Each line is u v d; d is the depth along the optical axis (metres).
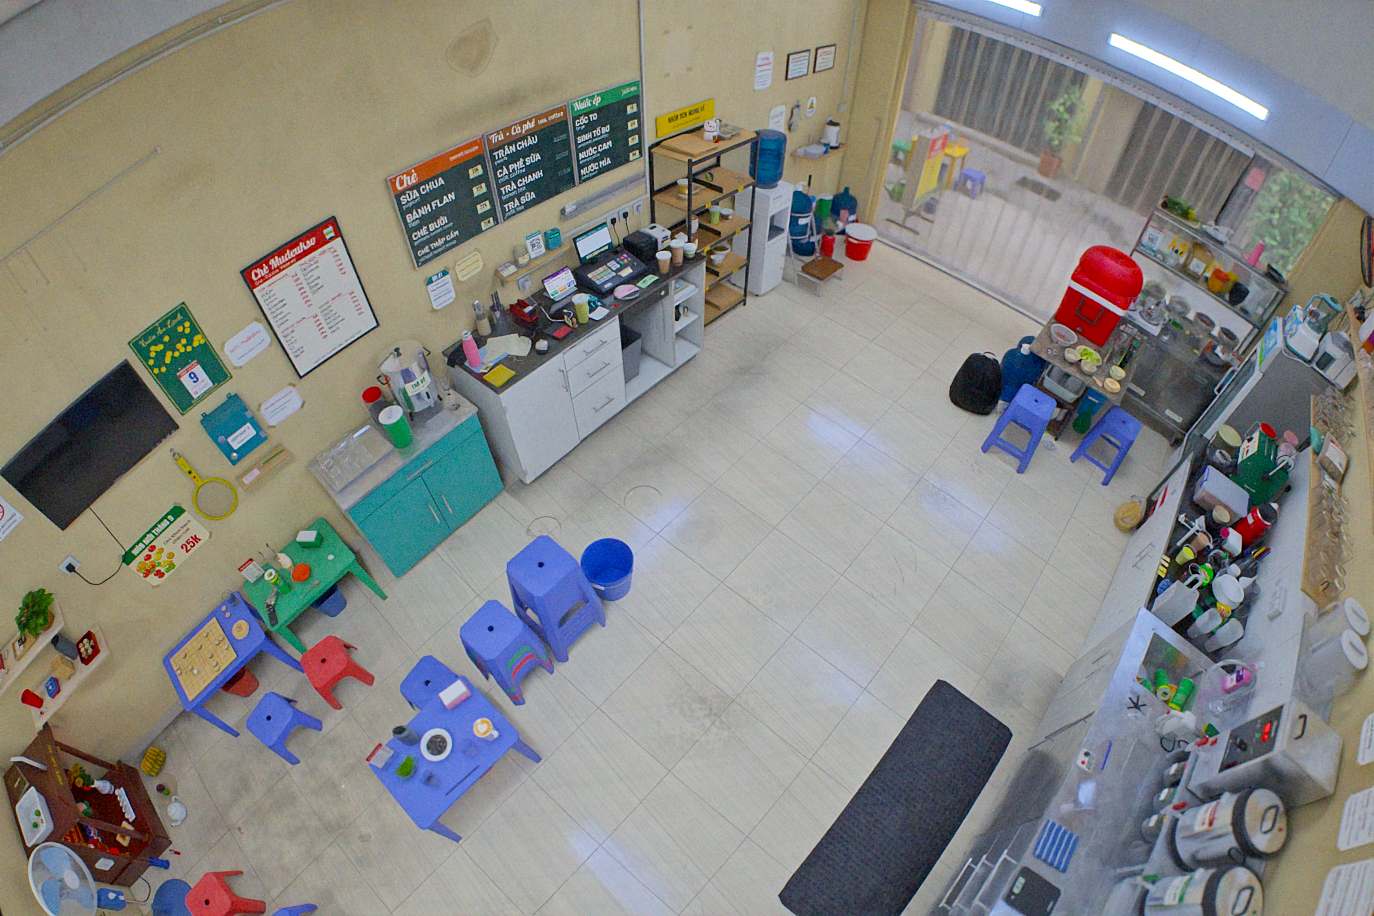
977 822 2.858
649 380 4.277
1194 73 2.548
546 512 3.815
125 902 2.071
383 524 3.146
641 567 3.618
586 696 3.210
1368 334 2.165
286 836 2.738
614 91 2.957
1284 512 2.756
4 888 1.558
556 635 3.049
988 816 2.750
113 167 1.404
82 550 2.091
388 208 2.481
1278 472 2.686
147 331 1.892
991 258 5.551
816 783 2.983
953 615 3.472
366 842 2.760
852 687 3.248
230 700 3.109
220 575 2.869
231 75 1.539
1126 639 2.478
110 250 1.580
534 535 3.727
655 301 3.692
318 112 1.916
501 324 3.388
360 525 3.011
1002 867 2.130
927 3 3.621
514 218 3.095
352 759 2.982
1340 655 1.688
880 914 2.636
